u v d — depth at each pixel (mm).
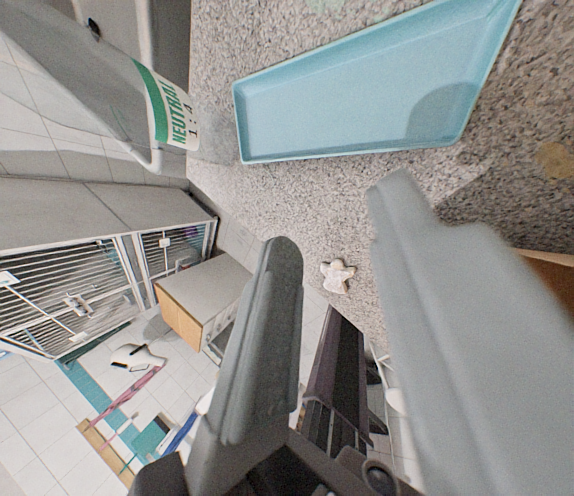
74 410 1319
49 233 693
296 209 219
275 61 158
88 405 1370
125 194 1080
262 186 229
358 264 211
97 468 1208
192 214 1328
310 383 500
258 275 56
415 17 101
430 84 116
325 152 167
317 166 182
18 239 624
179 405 1655
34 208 727
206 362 2034
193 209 1383
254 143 200
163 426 1485
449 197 142
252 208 256
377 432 1059
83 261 1124
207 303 1225
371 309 233
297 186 204
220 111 209
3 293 836
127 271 1075
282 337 54
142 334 1883
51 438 1192
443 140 121
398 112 130
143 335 1881
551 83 98
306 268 257
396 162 148
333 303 263
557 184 113
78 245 1169
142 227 973
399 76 122
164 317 1488
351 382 521
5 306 812
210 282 1382
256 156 207
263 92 170
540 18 91
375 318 237
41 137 772
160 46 220
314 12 131
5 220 642
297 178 199
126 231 891
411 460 859
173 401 1651
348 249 209
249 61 168
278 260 64
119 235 868
